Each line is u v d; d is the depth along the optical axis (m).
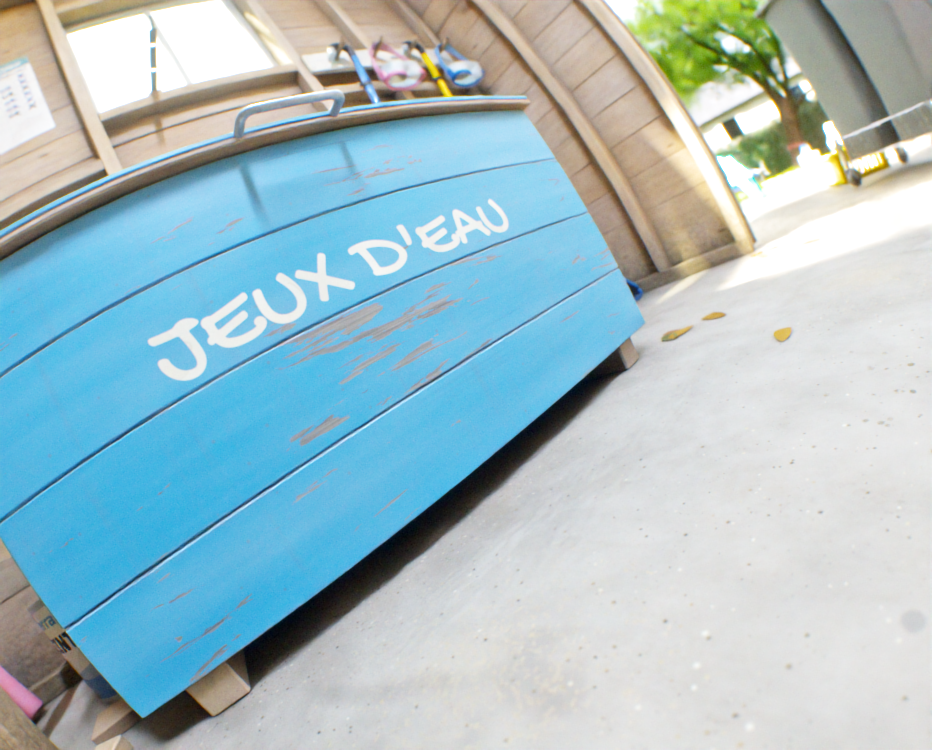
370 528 0.389
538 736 0.168
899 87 0.495
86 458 0.283
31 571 0.251
